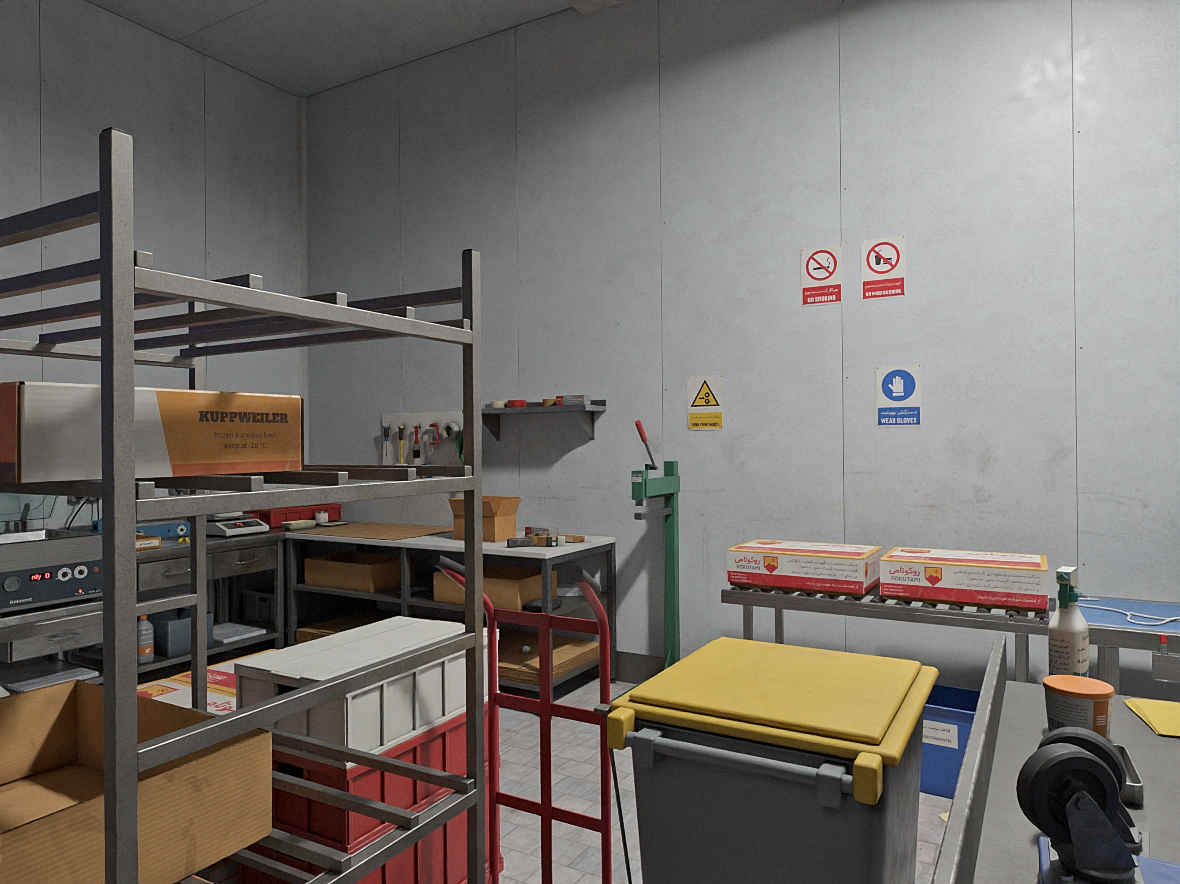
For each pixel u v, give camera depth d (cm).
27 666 417.2
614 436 460.9
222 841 117.2
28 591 372.9
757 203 416.9
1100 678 324.2
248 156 556.6
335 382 579.3
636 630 453.9
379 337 153.4
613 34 460.5
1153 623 273.5
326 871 117.6
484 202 509.0
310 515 546.8
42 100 442.4
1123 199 335.4
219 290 99.7
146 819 107.3
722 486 427.2
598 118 465.8
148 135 494.6
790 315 408.1
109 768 88.5
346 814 181.1
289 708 108.5
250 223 557.5
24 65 434.7
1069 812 82.4
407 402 543.3
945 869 74.8
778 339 411.3
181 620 444.9
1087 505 342.3
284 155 583.0
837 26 395.6
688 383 436.8
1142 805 108.6
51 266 445.6
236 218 547.9
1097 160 340.1
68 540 388.4
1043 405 350.6
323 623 510.5
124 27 482.3
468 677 145.8
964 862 81.0
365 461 564.0
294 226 590.2
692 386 435.6
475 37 509.4
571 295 475.6
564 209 478.0
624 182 457.1
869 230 388.0
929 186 374.1
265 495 105.4
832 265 396.9
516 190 496.1
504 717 401.3
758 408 416.9
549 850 196.3
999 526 359.5
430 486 134.5
